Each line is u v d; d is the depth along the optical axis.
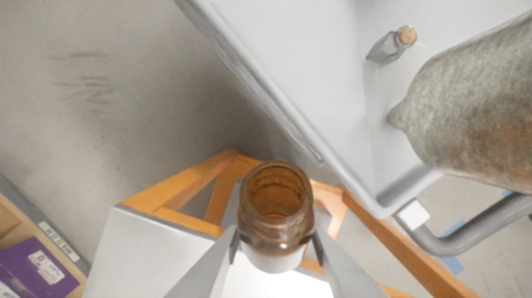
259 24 0.290
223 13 0.290
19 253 1.061
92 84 1.157
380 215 0.283
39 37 1.148
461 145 0.169
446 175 1.135
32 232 1.144
